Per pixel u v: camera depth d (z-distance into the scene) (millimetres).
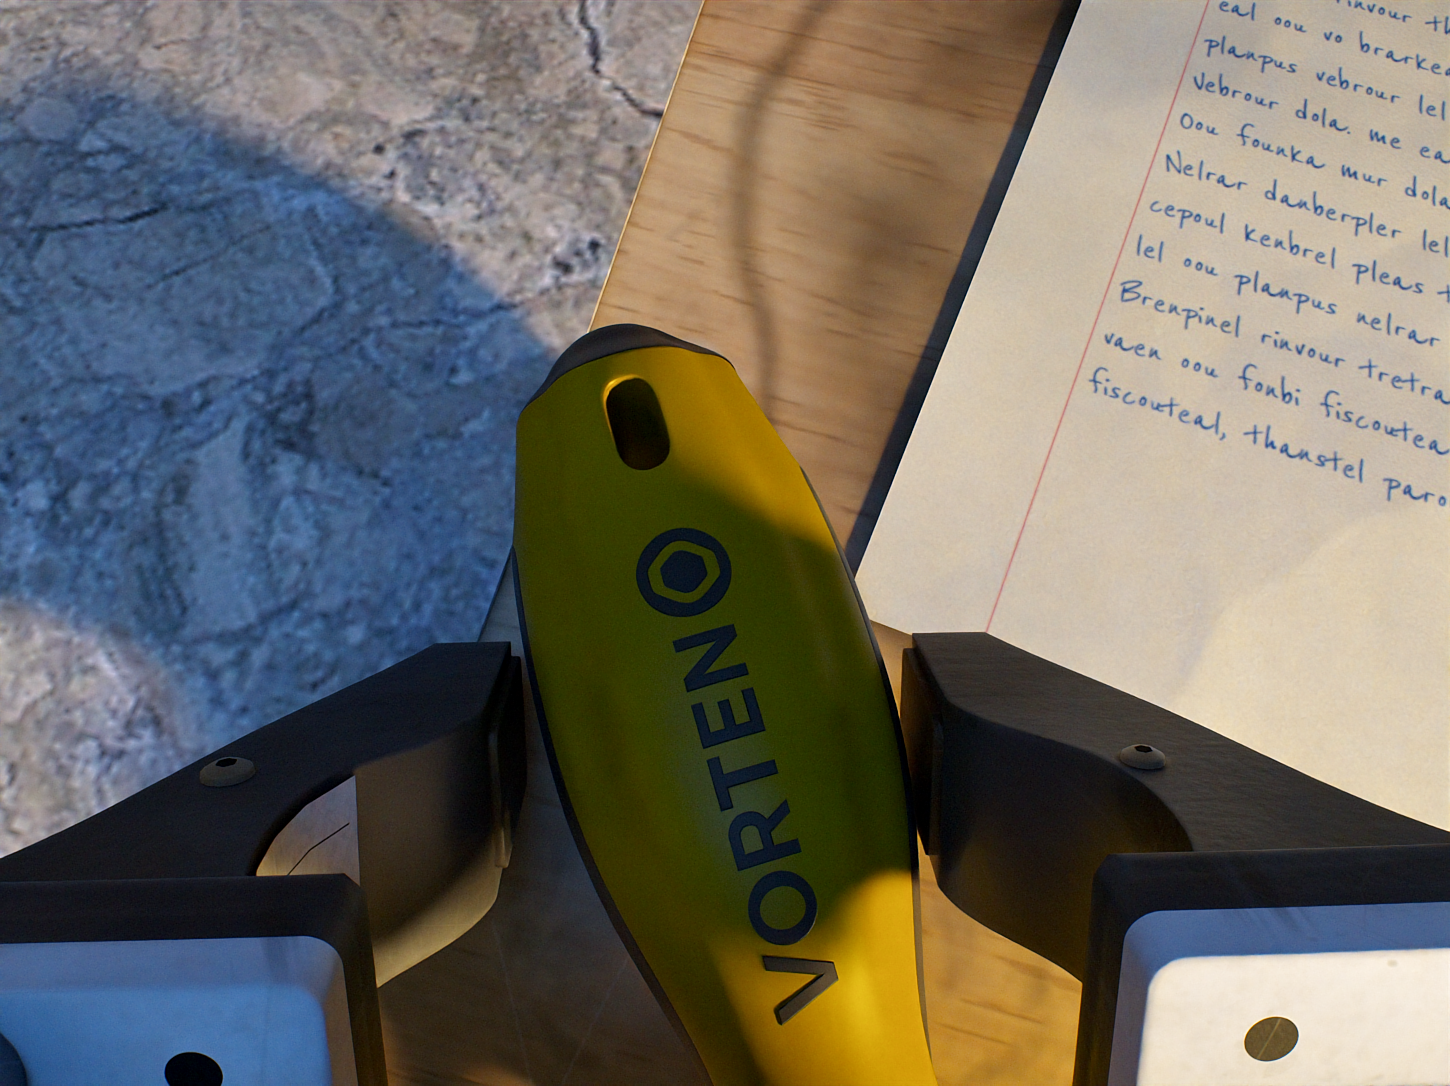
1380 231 180
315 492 168
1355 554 164
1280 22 193
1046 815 117
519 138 187
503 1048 146
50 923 70
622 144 187
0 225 184
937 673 130
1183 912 71
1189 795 104
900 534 166
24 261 181
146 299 179
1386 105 187
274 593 164
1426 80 189
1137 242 180
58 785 156
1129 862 76
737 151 188
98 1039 66
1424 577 162
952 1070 144
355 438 171
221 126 189
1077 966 118
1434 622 160
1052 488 167
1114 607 162
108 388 174
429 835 118
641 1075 145
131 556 166
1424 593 162
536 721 159
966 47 193
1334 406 171
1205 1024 69
